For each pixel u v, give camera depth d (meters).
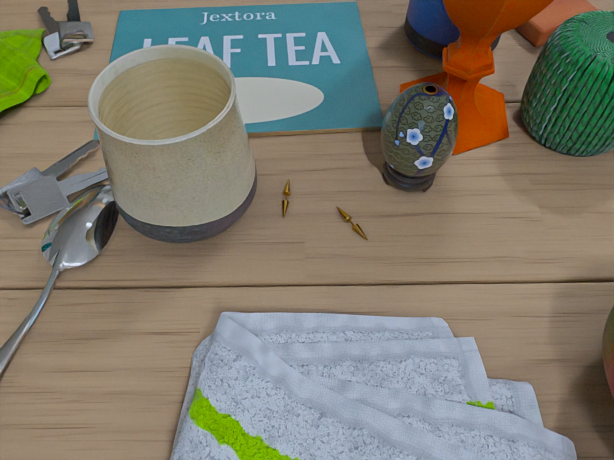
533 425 0.240
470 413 0.237
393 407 0.238
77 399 0.266
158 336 0.285
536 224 0.327
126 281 0.304
